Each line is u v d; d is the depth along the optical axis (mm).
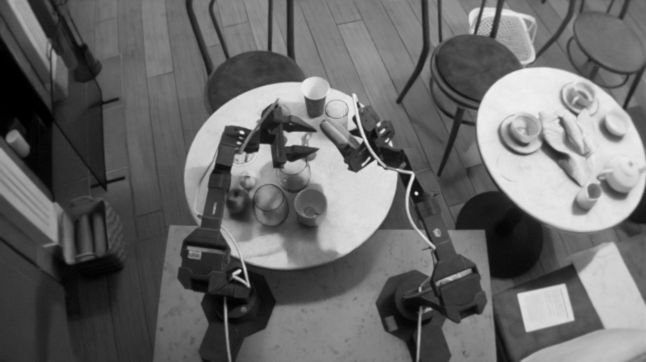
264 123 1127
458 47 1980
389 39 2636
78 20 2763
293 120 1221
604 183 1394
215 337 1339
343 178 1404
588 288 1521
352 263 1497
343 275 1480
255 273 1473
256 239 1320
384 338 1391
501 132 1456
